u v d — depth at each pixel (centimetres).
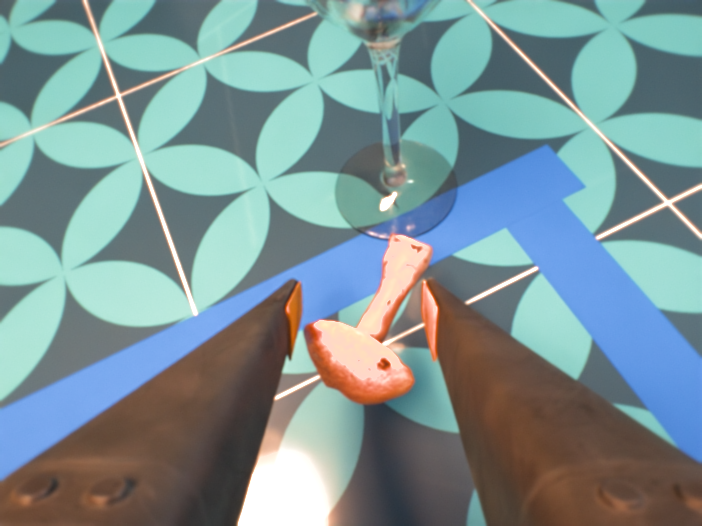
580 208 24.0
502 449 8.1
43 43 34.4
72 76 32.5
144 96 30.9
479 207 24.6
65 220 27.2
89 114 30.7
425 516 18.9
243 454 9.3
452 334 12.7
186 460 7.3
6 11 36.6
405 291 17.4
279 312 14.1
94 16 35.1
